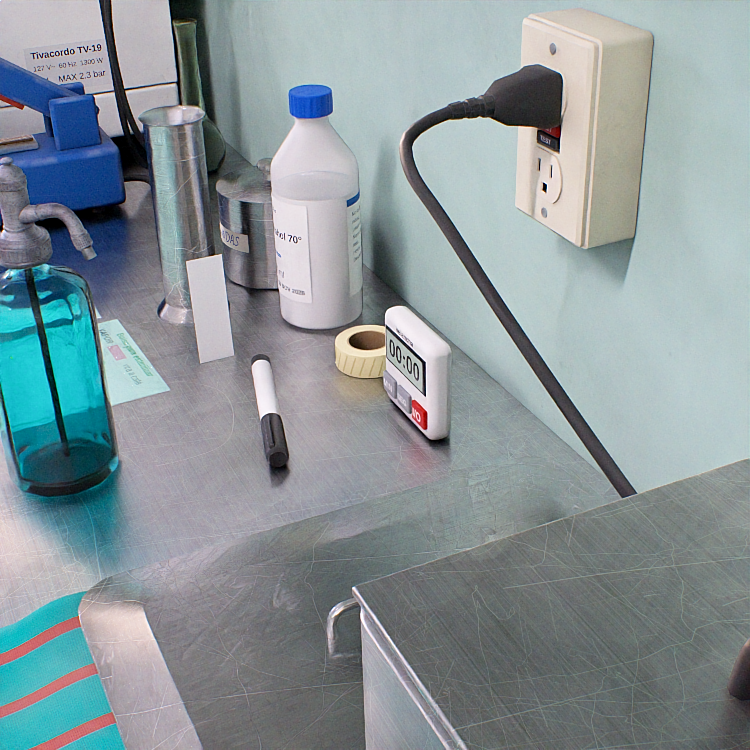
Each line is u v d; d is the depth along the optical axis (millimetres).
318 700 535
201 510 738
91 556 700
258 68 1209
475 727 323
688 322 644
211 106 1403
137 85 1301
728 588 372
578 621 360
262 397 831
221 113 1371
